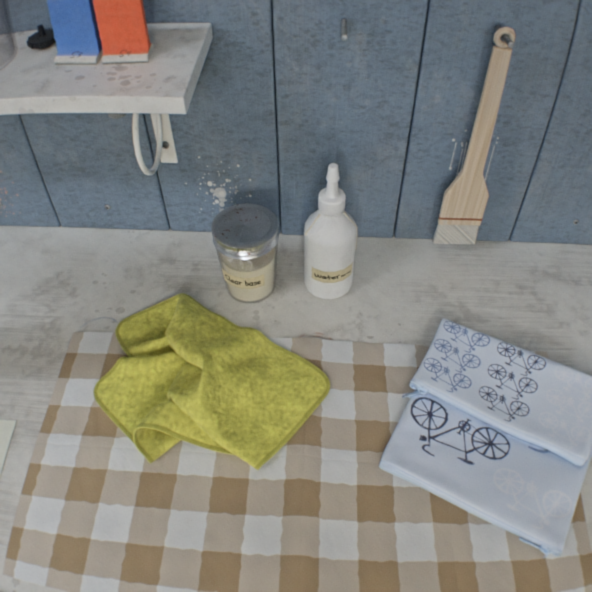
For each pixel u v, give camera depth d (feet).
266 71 1.959
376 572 1.583
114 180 2.337
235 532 1.661
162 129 2.136
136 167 2.284
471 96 1.983
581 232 2.401
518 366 1.973
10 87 1.596
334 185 1.940
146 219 2.483
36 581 1.541
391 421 1.897
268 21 1.833
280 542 1.632
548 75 1.904
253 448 1.793
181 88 1.562
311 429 1.861
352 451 1.825
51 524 1.666
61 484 1.754
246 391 1.920
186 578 1.571
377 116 2.061
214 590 1.552
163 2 1.800
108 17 1.590
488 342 2.039
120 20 1.600
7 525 1.657
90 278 2.344
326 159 2.206
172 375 1.993
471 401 1.879
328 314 2.208
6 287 2.314
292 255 2.427
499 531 1.651
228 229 2.059
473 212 2.217
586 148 2.101
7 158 2.279
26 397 1.968
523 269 2.362
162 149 2.202
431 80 1.949
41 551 1.607
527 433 1.806
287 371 2.005
